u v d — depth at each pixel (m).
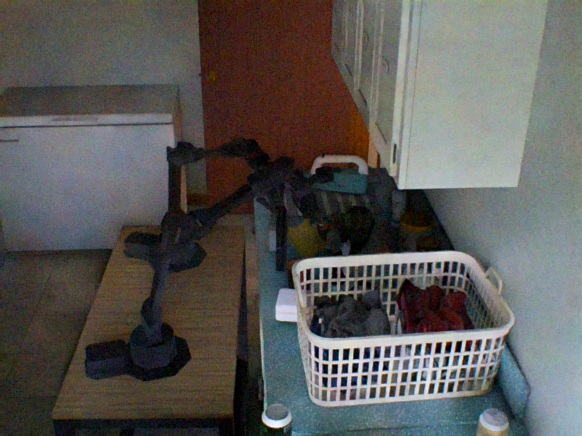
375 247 2.396
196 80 4.270
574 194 1.413
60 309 3.576
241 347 2.995
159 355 1.964
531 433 1.655
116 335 2.122
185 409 1.846
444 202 2.352
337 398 1.688
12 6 3.969
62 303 3.624
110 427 1.847
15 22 4.013
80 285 3.776
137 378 1.950
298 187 1.986
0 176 3.780
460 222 2.181
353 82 2.189
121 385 1.924
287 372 1.817
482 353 1.667
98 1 4.000
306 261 1.898
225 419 1.845
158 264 1.915
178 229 1.854
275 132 4.285
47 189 3.839
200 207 4.619
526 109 1.617
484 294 1.845
